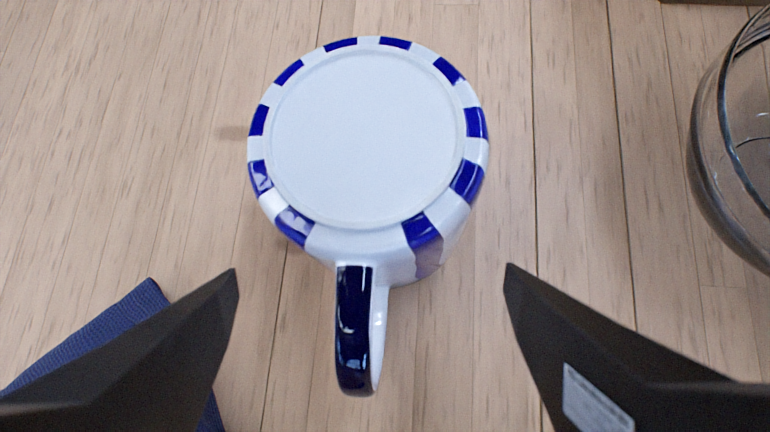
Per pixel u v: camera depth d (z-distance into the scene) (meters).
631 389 0.074
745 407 0.054
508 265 0.123
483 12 0.262
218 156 0.248
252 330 0.217
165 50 0.274
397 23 0.265
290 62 0.263
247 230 0.233
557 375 0.098
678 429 0.065
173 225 0.238
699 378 0.072
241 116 0.255
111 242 0.238
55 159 0.257
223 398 0.208
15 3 0.297
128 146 0.255
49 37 0.285
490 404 0.198
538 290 0.106
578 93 0.241
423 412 0.199
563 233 0.218
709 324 0.200
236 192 0.240
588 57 0.247
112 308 0.215
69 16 0.289
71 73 0.275
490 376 0.201
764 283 0.203
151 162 0.250
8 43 0.287
